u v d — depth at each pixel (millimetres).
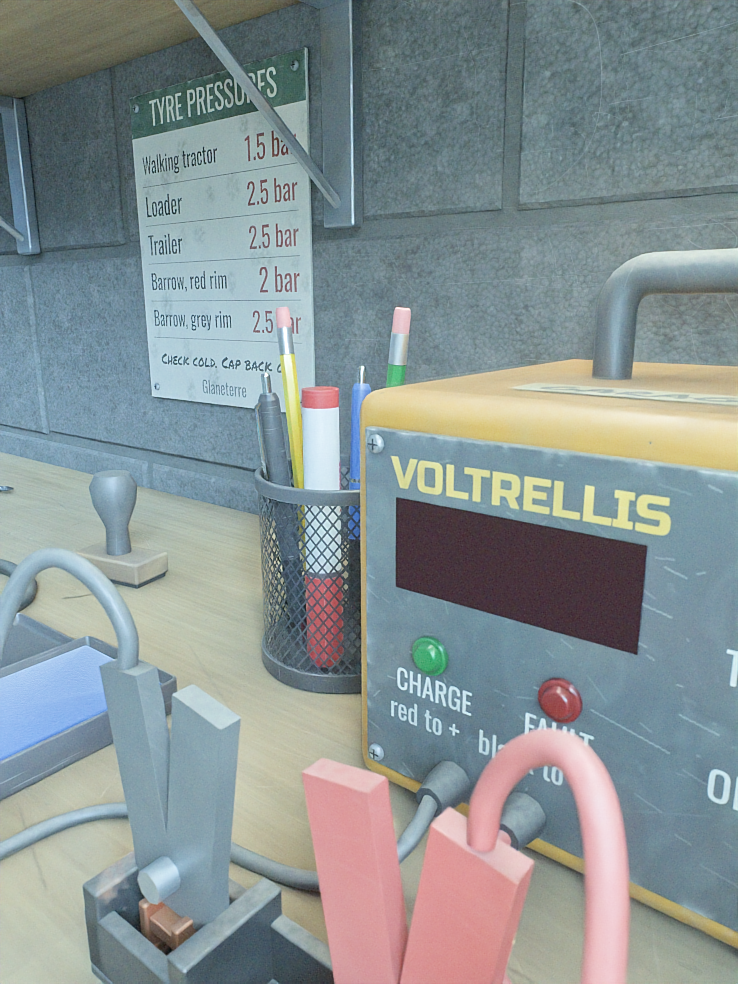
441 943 134
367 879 143
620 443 187
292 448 380
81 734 294
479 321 482
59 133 729
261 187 570
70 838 254
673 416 183
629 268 251
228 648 392
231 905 188
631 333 259
